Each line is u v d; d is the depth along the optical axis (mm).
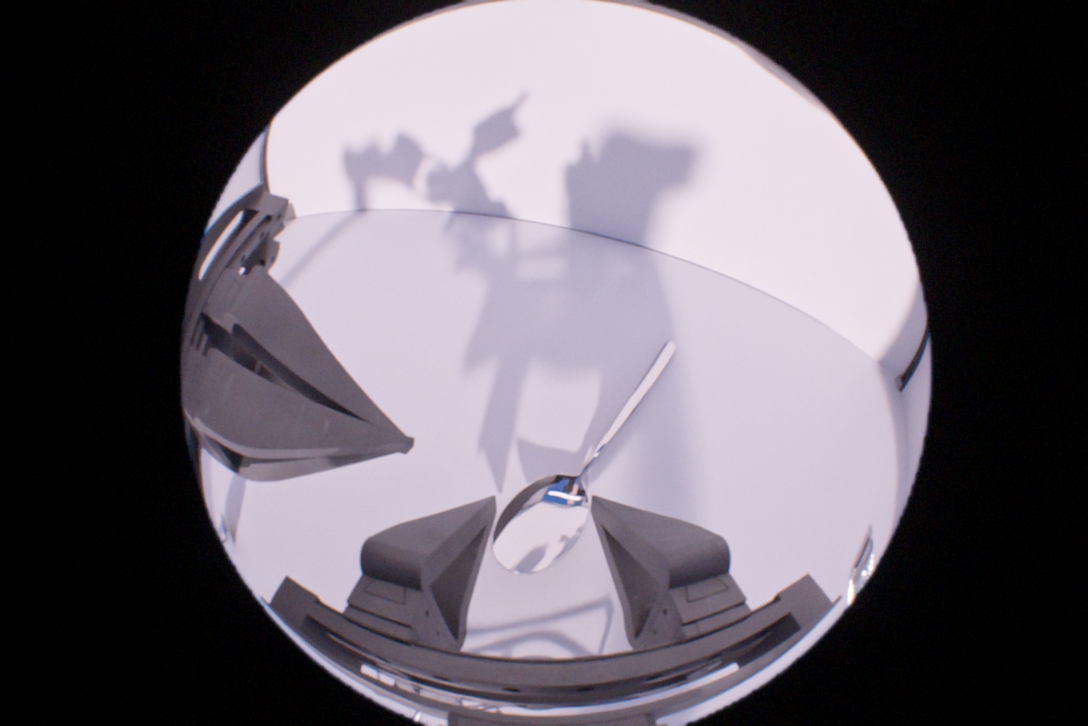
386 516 124
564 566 121
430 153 244
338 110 173
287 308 55
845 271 195
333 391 65
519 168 248
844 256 184
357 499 126
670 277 259
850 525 118
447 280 230
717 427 171
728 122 150
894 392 217
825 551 111
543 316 213
